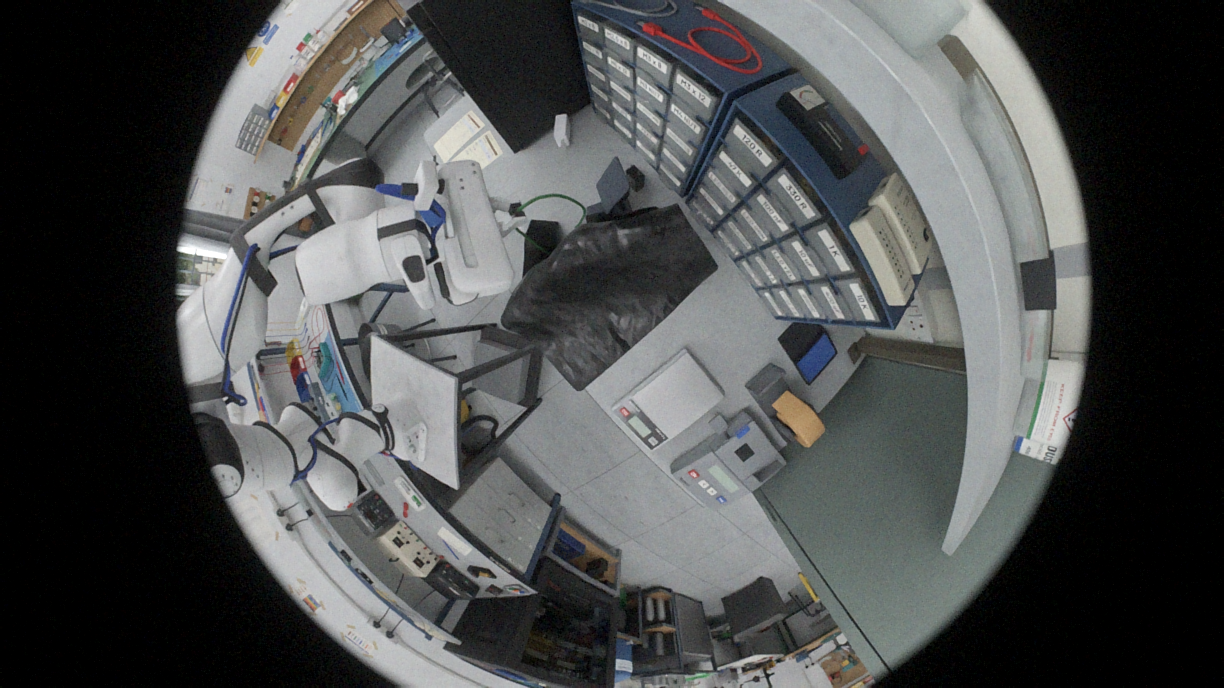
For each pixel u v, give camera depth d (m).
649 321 0.491
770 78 0.215
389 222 0.186
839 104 0.238
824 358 0.475
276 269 0.575
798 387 0.486
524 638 0.306
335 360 0.573
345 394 0.560
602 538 1.272
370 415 0.358
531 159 0.510
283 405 0.377
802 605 0.978
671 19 0.212
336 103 0.592
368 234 0.170
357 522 0.380
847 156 0.177
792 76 0.208
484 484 0.895
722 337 0.492
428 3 0.101
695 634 0.755
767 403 0.464
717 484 0.429
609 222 0.360
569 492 1.292
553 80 0.376
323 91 0.506
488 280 0.262
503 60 0.268
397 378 0.507
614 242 0.343
